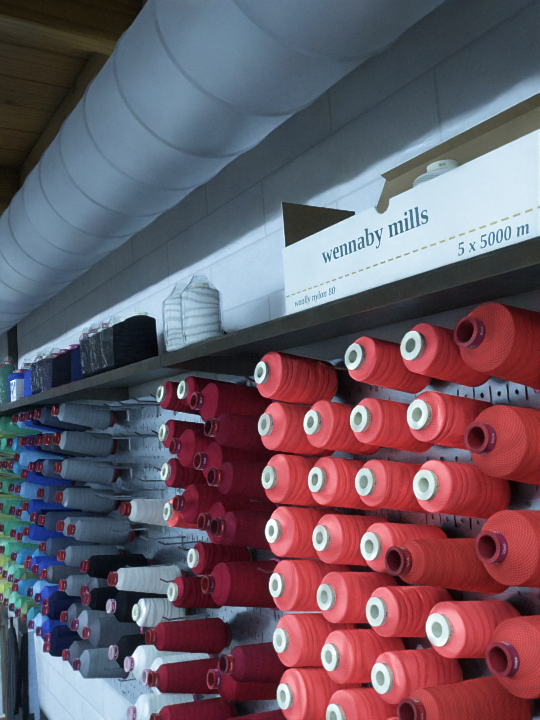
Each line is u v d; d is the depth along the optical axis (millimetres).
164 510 1343
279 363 995
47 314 2643
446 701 702
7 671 3055
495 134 813
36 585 2235
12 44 1461
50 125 1815
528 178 564
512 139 780
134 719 1443
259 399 1199
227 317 1417
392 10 630
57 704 2573
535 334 661
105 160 1023
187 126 868
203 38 739
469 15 869
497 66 832
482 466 669
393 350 847
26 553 2315
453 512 748
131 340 1398
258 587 1151
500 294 801
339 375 1068
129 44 873
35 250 1444
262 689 1135
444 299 807
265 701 1263
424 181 691
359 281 748
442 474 738
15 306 1878
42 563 2058
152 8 801
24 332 2973
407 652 829
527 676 624
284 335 1031
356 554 903
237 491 1061
